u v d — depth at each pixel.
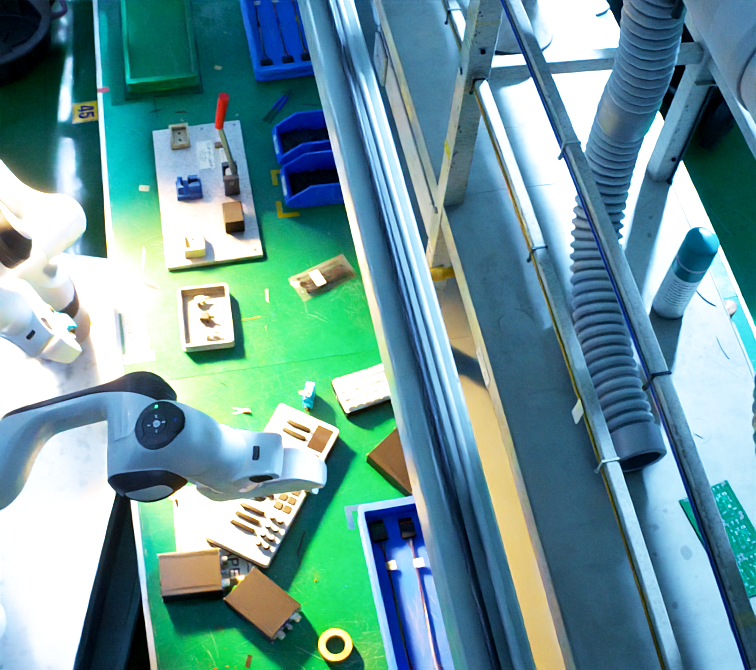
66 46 3.764
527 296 1.738
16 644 2.028
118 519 2.619
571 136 1.216
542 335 1.701
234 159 2.483
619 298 1.117
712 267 2.431
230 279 2.326
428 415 0.867
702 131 3.744
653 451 1.512
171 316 2.267
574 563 1.505
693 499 0.998
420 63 2.000
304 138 2.502
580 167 1.192
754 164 3.681
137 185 2.445
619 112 1.459
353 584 1.989
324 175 2.462
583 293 1.630
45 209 2.099
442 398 0.876
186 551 1.961
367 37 2.747
